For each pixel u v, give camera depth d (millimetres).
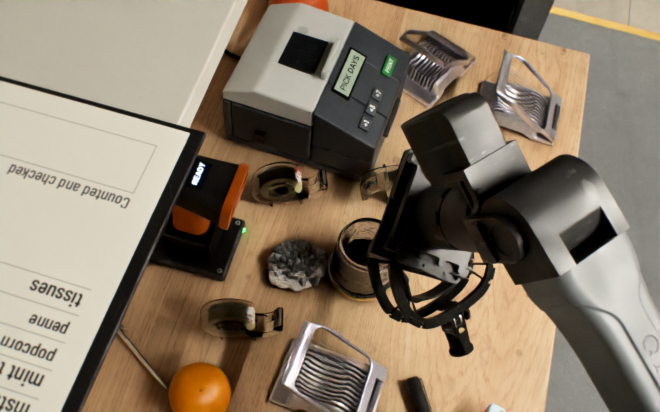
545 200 500
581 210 504
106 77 483
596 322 497
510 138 1128
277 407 912
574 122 1150
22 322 395
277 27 1036
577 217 502
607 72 2398
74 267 413
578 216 502
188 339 946
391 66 1043
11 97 465
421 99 1143
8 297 402
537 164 1108
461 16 2474
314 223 1037
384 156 1098
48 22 503
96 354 391
